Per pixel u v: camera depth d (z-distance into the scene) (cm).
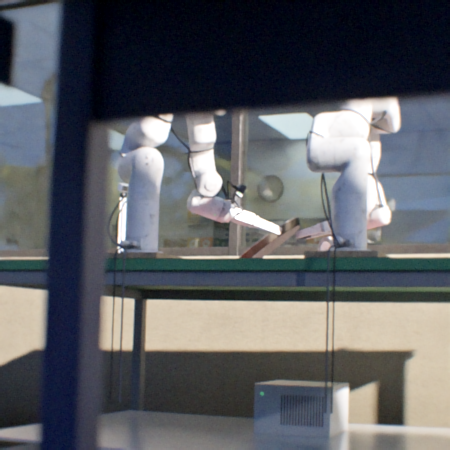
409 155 1012.8
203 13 73.6
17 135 1093.0
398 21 66.9
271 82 70.5
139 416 336.2
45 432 73.9
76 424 72.9
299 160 1065.6
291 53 70.1
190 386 392.0
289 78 69.9
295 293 341.5
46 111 966.6
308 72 69.3
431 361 351.6
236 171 398.0
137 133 260.7
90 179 75.7
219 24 72.9
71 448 72.8
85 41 76.8
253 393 380.0
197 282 238.0
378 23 67.5
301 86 69.4
